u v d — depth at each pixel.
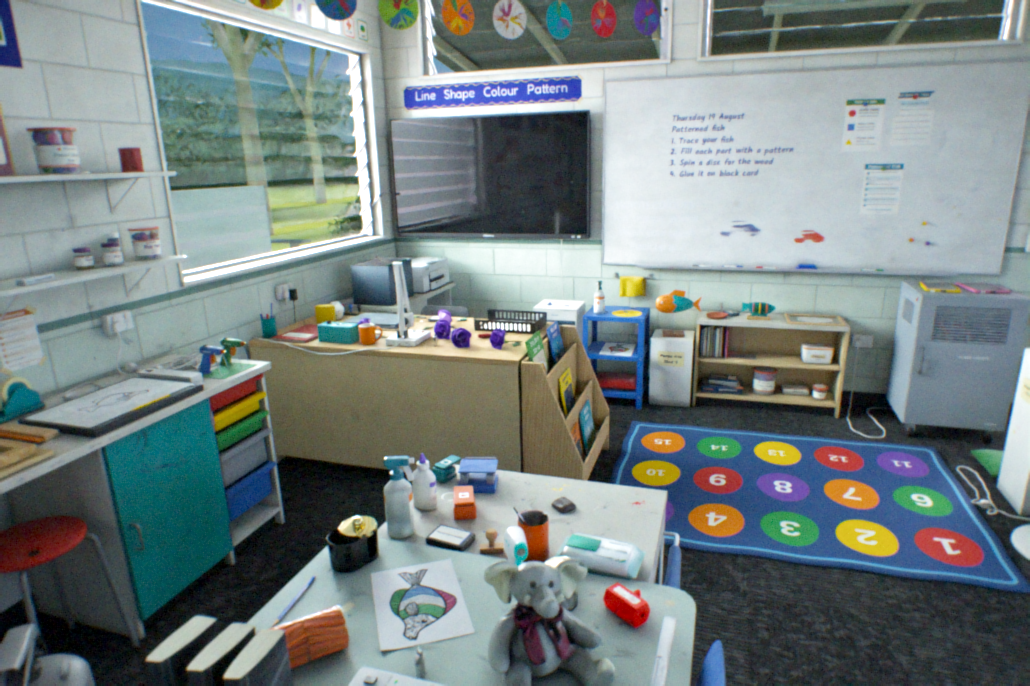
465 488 1.836
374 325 3.255
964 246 3.819
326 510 3.123
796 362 4.122
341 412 3.327
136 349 2.794
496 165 4.482
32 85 2.294
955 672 2.041
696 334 4.197
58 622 2.368
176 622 2.362
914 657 2.110
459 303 4.937
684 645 1.262
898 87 3.704
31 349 2.354
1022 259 3.758
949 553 2.647
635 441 3.786
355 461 3.386
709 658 1.195
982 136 3.644
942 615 2.299
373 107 4.512
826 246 4.049
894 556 2.636
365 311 4.079
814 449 3.629
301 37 3.816
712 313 4.261
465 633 1.308
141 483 2.220
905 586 2.463
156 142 2.822
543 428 3.007
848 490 3.177
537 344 3.132
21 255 2.299
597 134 4.296
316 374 3.309
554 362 3.374
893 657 2.113
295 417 3.428
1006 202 3.695
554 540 1.662
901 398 3.766
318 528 2.968
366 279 4.048
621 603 1.328
